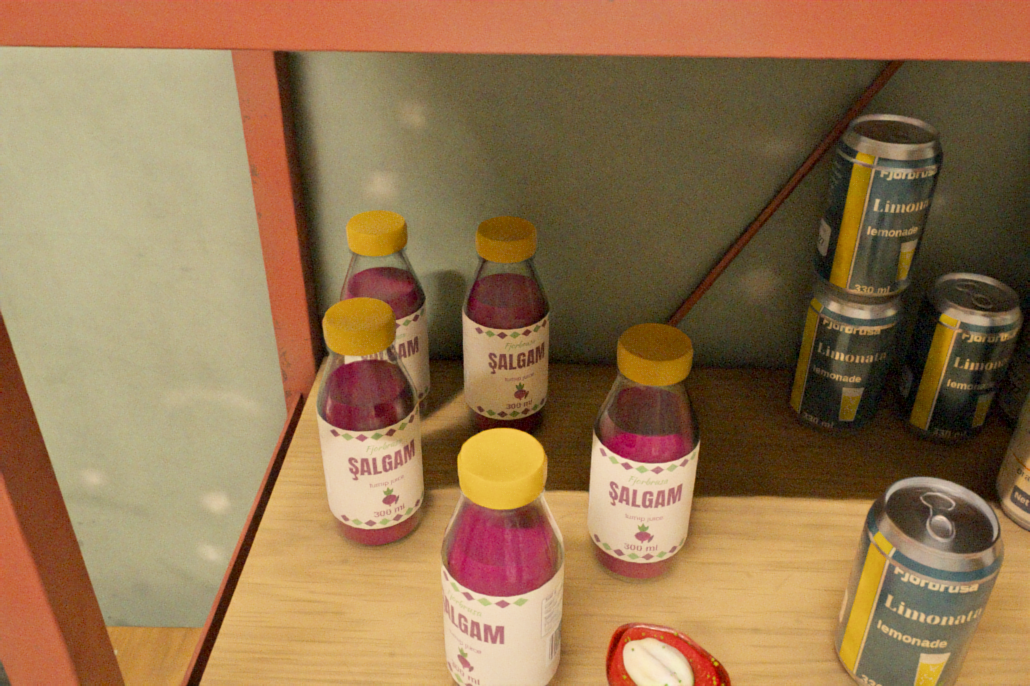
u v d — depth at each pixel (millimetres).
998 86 657
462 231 738
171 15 241
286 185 686
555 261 748
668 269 747
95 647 401
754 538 617
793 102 670
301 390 784
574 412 730
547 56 662
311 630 554
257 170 680
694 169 701
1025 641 547
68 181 732
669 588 581
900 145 580
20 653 378
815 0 231
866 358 658
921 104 667
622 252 741
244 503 904
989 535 464
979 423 682
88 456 882
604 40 238
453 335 790
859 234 612
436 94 680
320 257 757
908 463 679
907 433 708
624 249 739
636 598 574
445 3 236
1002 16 230
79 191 736
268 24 240
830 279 641
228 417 849
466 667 483
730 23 235
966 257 728
